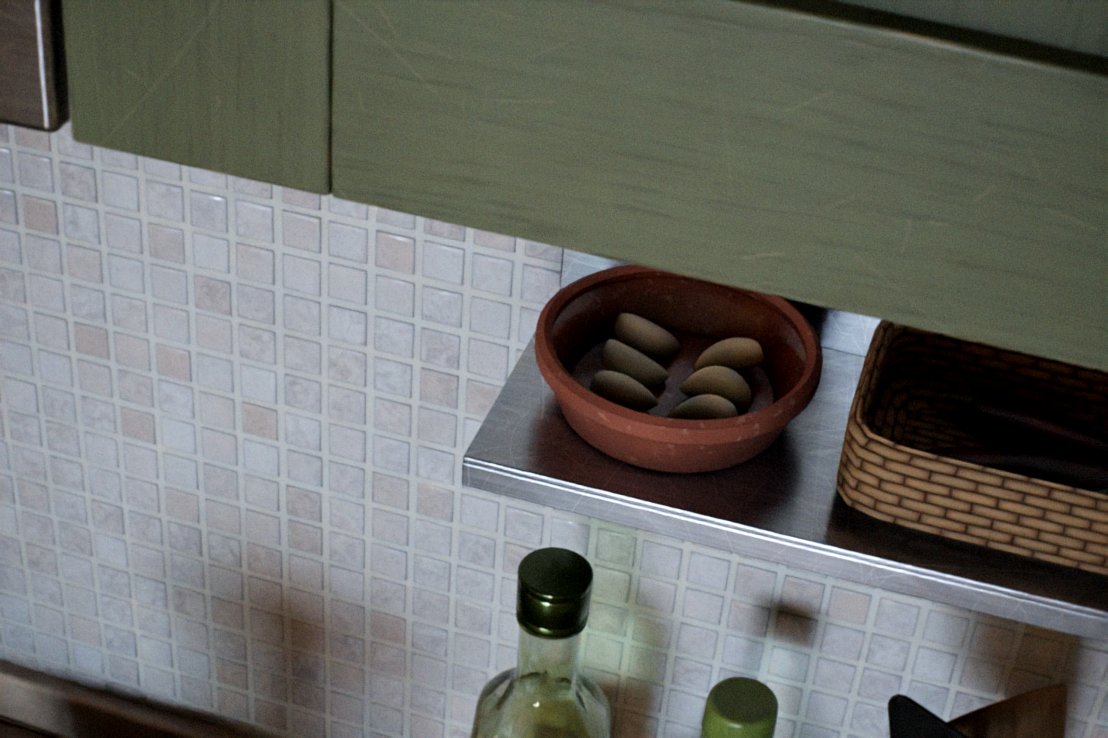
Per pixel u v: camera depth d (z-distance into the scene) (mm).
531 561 797
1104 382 736
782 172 362
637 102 363
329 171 394
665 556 881
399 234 829
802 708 909
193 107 395
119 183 860
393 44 372
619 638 920
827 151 356
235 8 378
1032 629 841
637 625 910
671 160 368
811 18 343
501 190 383
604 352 743
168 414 930
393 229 829
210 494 951
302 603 972
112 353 920
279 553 958
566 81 365
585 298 762
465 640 951
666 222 376
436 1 364
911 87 344
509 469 713
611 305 769
